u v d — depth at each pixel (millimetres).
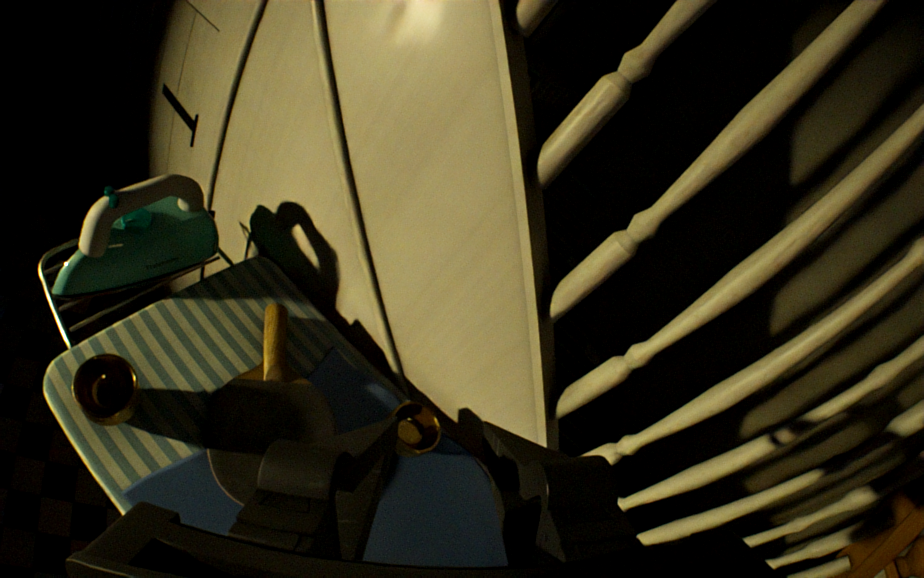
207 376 361
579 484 84
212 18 421
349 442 110
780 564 435
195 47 464
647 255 1183
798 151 851
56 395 229
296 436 374
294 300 503
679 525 486
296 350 458
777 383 1145
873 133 715
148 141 635
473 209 391
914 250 226
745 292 314
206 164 556
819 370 1054
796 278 991
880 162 215
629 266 1224
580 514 79
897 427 282
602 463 90
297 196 488
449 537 410
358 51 362
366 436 119
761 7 728
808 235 268
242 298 451
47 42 836
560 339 882
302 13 366
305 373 446
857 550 374
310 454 82
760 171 926
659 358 1312
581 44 989
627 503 502
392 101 374
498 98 331
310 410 404
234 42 423
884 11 550
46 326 740
